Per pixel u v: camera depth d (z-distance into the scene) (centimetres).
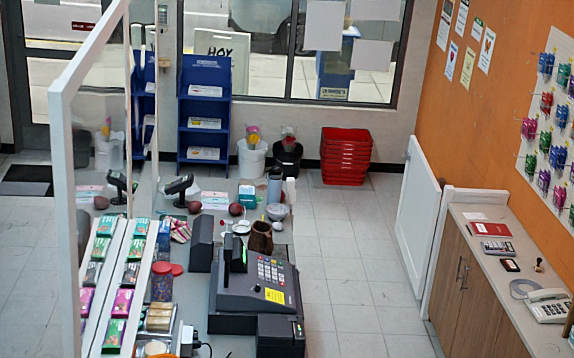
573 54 383.1
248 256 332.6
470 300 410.0
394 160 703.4
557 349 332.1
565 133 386.4
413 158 534.6
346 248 572.0
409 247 530.1
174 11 629.3
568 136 383.0
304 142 689.9
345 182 672.5
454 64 580.3
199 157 661.7
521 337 341.2
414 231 517.6
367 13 647.6
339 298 509.9
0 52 637.9
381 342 470.1
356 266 549.4
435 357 461.6
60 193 187.5
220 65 649.8
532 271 390.2
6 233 554.0
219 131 646.8
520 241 418.5
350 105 681.1
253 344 306.8
